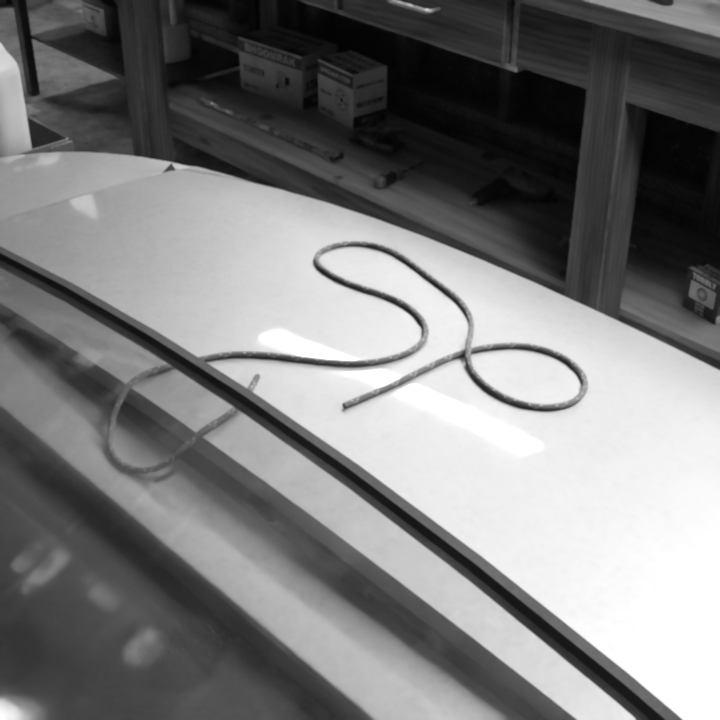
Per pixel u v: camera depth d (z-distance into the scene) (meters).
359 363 0.966
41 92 4.294
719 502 0.839
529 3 2.269
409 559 0.777
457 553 0.670
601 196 2.362
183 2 3.911
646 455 0.880
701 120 2.133
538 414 0.917
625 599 0.755
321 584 0.798
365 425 0.899
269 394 0.933
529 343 0.998
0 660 0.768
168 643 0.781
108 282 1.107
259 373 0.960
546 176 3.115
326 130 3.375
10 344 1.048
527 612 0.637
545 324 1.038
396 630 0.763
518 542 0.794
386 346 0.997
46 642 0.781
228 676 0.757
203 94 3.610
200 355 0.985
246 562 0.816
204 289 1.088
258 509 1.656
